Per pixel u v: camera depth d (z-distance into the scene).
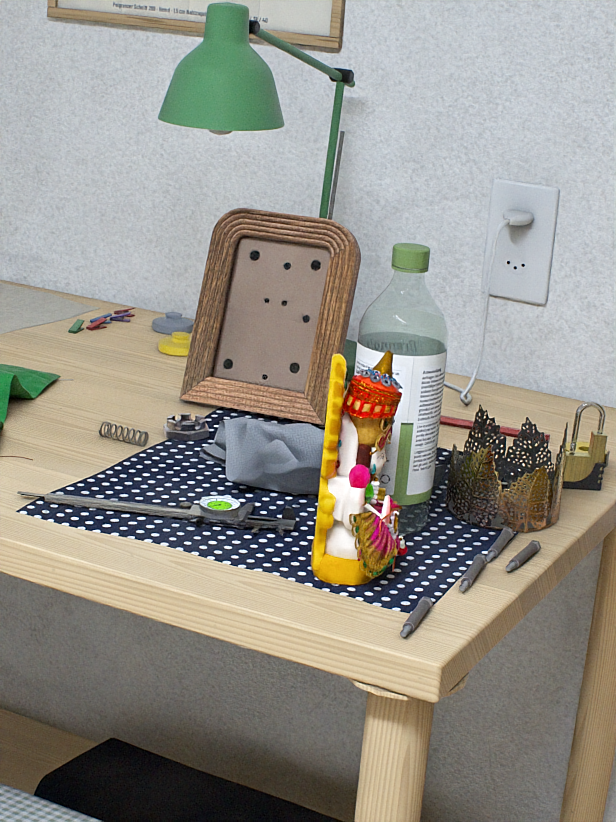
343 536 1.410
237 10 1.699
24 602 2.522
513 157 1.986
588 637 2.091
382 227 2.090
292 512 1.548
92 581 1.422
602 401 2.007
